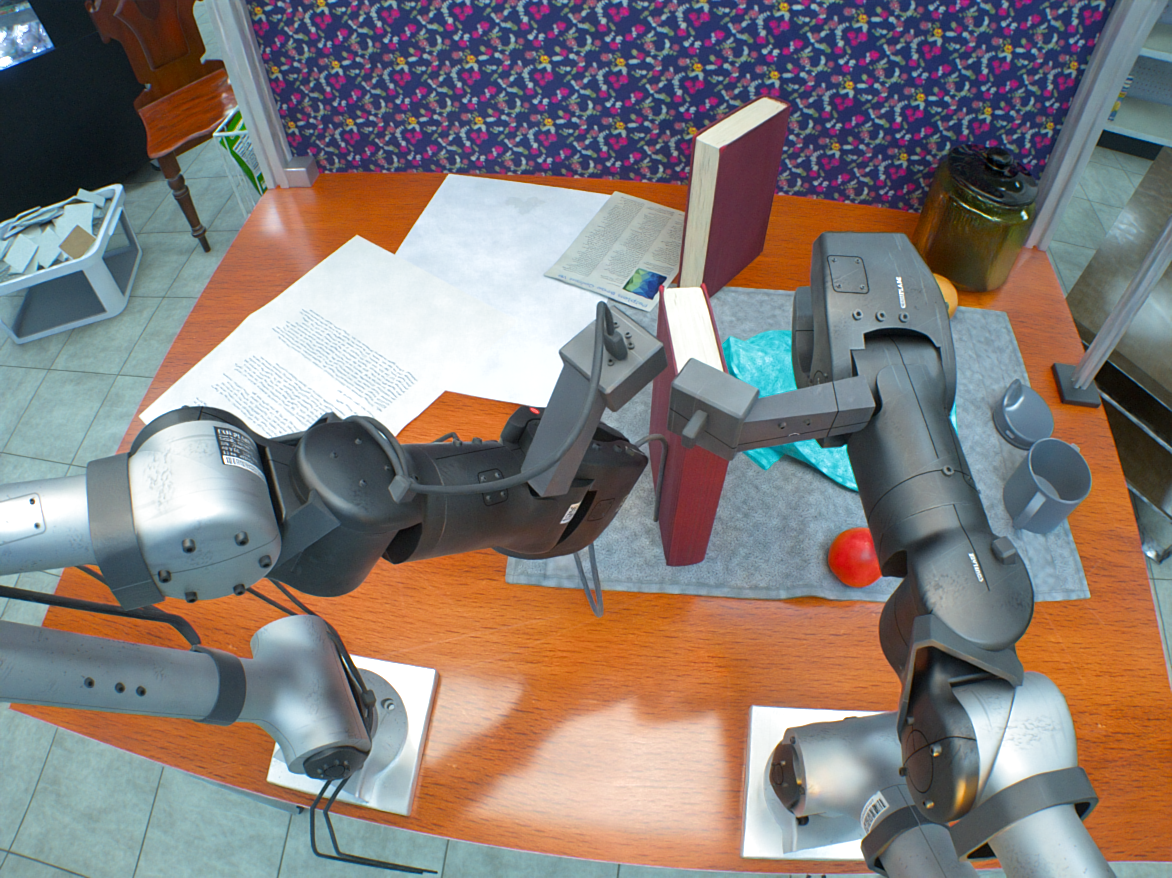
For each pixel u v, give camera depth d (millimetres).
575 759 598
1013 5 715
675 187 1037
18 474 1705
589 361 394
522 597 685
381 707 590
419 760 590
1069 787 254
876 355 407
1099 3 683
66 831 1188
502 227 988
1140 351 1321
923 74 827
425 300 909
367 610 677
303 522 322
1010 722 283
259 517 294
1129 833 521
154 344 1965
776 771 480
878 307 412
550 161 1034
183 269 2153
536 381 826
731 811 568
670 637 660
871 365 404
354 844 1225
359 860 587
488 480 410
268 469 337
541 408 495
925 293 415
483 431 794
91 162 2240
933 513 350
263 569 315
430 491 338
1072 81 776
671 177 1032
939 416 385
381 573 699
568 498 454
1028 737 277
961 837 273
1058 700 288
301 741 464
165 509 272
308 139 1032
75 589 681
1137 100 2633
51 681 322
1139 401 1594
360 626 668
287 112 991
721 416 375
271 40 887
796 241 968
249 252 981
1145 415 1568
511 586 691
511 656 652
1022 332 874
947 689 308
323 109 985
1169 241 601
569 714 621
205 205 2350
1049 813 247
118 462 282
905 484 365
